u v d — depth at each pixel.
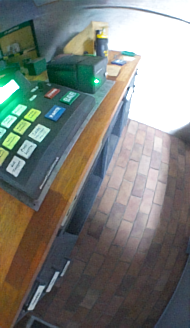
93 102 0.373
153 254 0.944
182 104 1.127
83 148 0.324
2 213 0.253
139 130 1.595
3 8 0.388
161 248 0.962
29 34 0.744
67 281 0.863
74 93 0.354
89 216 1.155
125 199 1.213
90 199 1.002
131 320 0.596
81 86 0.407
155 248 0.970
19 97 0.324
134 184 1.275
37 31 0.807
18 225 0.242
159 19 0.426
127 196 1.225
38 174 0.257
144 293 0.752
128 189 1.256
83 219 0.934
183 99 1.069
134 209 1.164
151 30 0.562
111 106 0.398
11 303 0.145
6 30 0.662
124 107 0.938
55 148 0.285
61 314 0.664
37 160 0.265
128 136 1.550
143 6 0.362
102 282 0.854
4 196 0.272
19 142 0.271
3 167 0.244
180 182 1.255
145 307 0.663
